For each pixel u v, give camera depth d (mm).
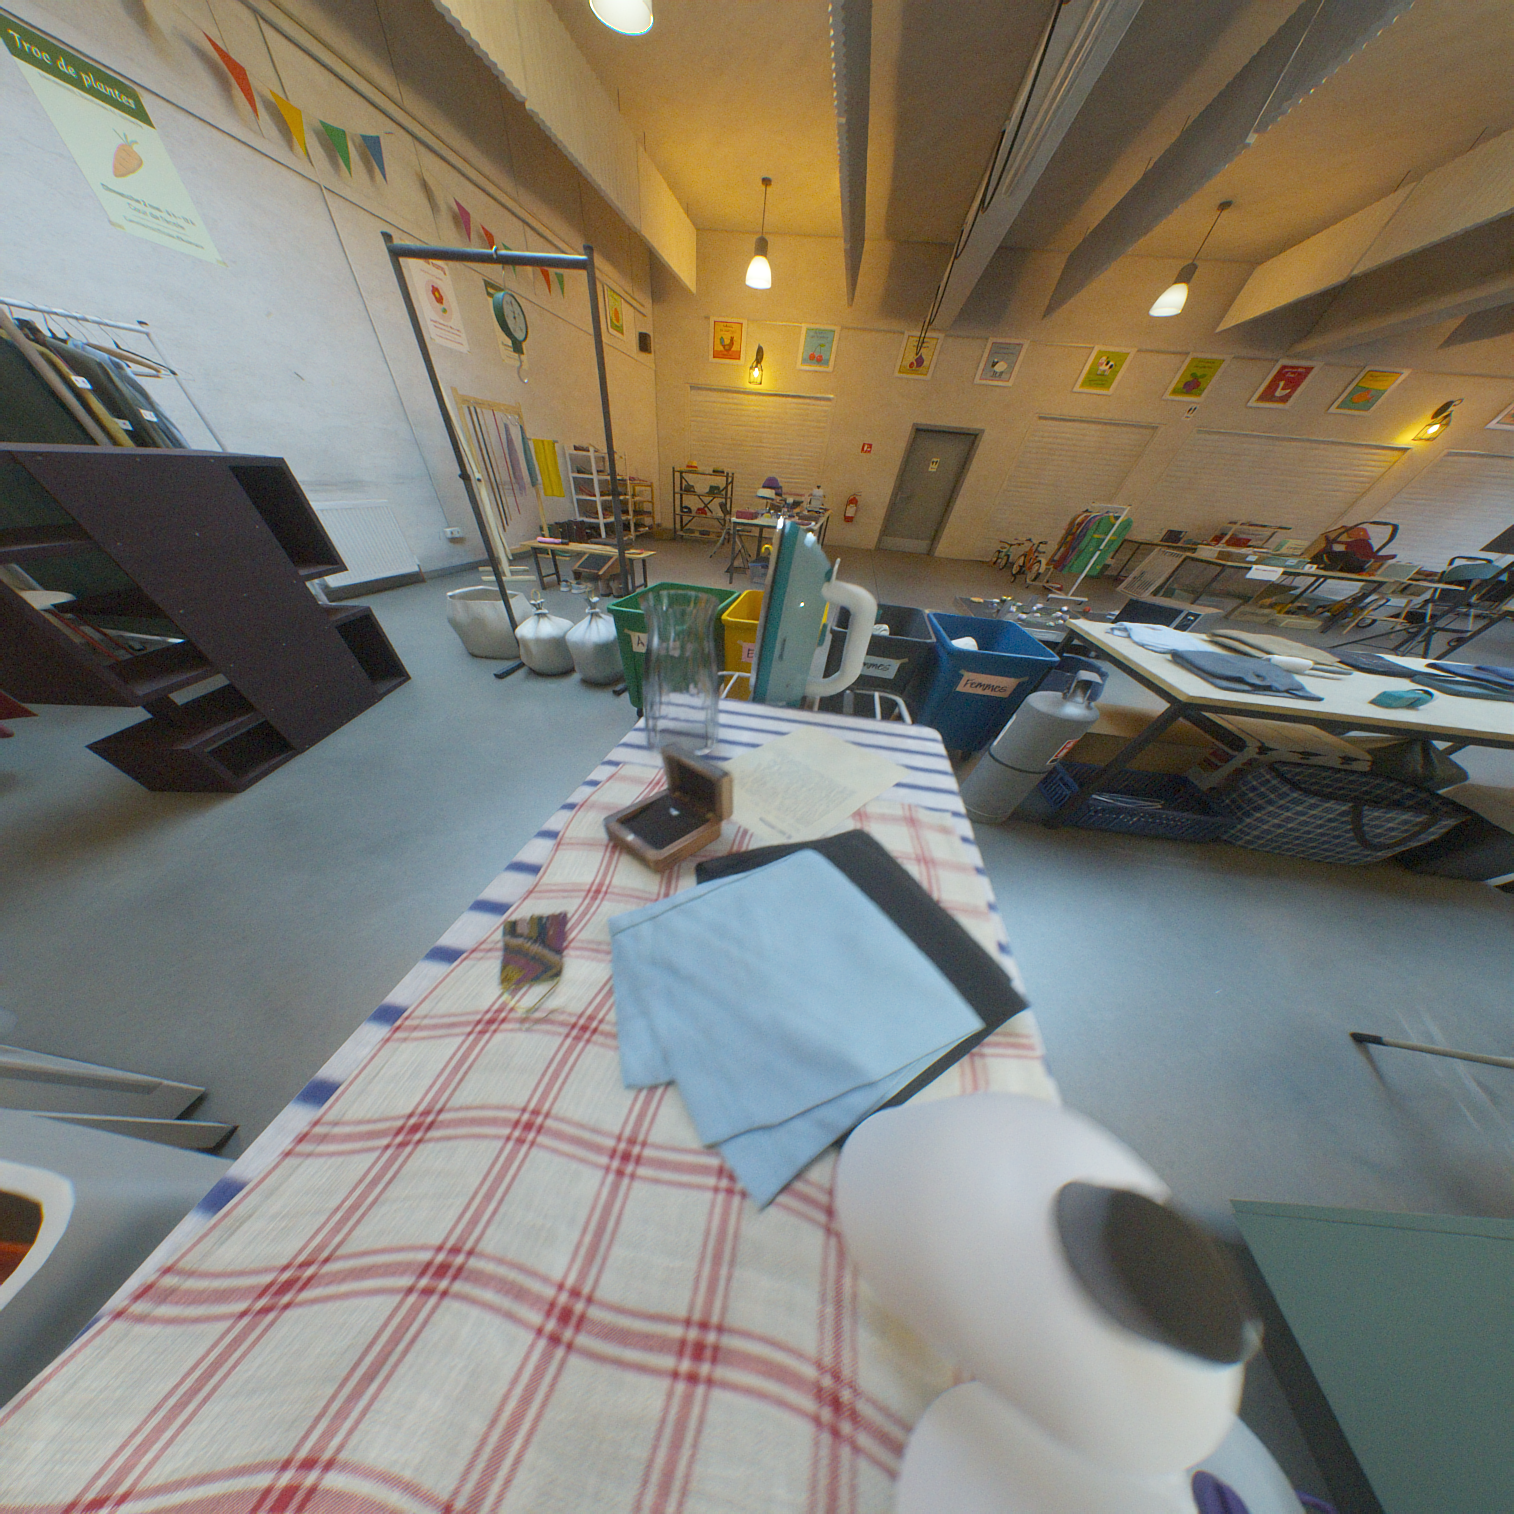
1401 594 4743
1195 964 1166
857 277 5318
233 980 934
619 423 6007
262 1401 142
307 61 2316
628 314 5599
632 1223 182
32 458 942
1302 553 6761
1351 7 2059
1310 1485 546
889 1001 249
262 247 2322
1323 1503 439
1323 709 1106
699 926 285
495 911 300
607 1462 138
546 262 1288
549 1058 229
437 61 2888
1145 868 1463
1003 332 5753
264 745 1585
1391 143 3344
